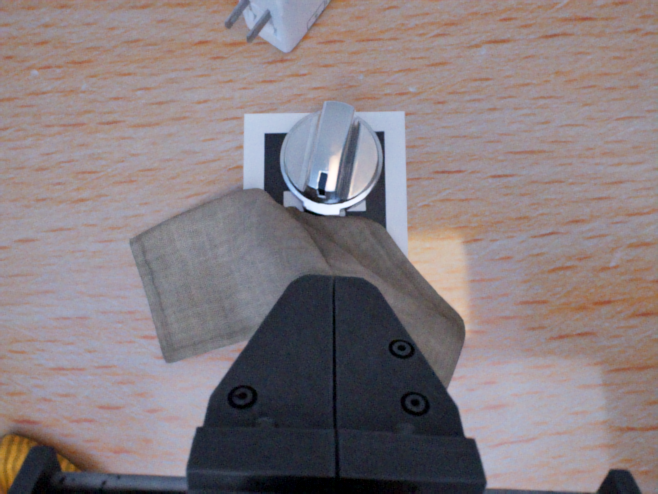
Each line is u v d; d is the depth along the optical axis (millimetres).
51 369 312
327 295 185
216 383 308
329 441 129
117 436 306
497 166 319
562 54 326
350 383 153
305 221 311
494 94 324
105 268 318
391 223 316
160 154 326
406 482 122
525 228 314
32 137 330
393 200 318
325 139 284
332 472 122
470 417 301
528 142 320
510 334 306
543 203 315
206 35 335
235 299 300
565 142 319
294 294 184
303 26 317
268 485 123
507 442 299
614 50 325
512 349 305
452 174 319
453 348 295
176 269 313
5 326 316
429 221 316
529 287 309
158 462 304
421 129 323
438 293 309
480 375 304
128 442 306
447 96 325
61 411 309
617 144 318
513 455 298
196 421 306
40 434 308
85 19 339
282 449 126
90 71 334
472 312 309
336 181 282
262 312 283
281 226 250
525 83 325
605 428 298
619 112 321
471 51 328
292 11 292
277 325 171
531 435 299
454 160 320
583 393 301
